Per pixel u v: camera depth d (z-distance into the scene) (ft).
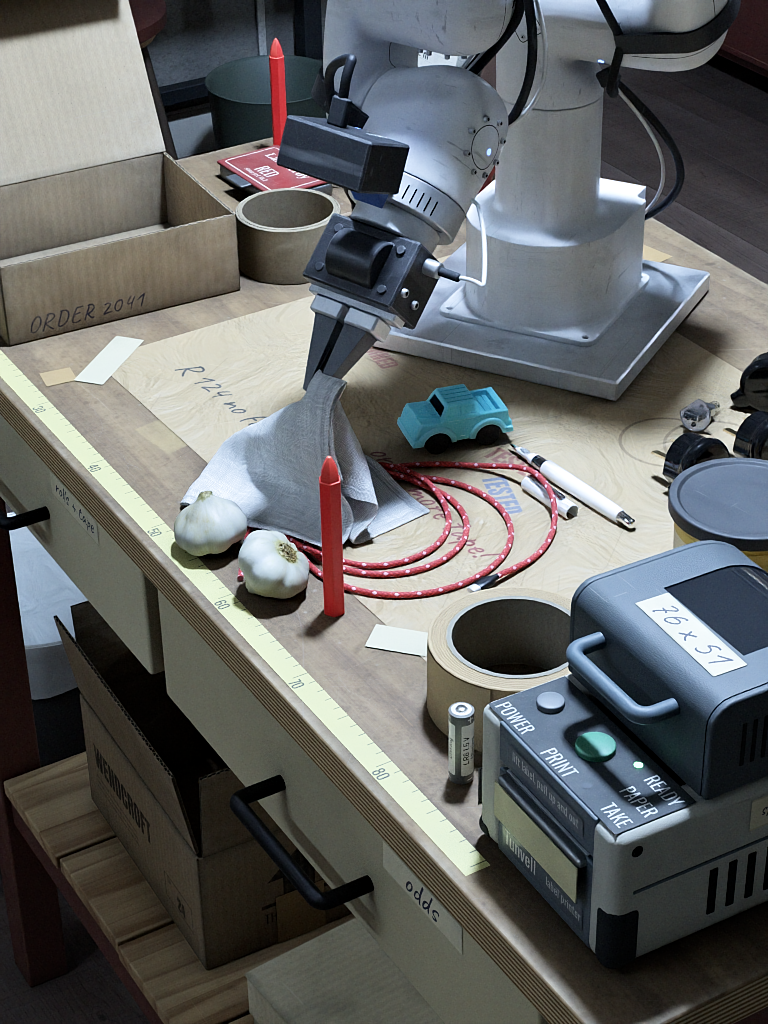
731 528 4.083
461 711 3.788
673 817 3.333
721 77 14.601
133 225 5.907
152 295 5.478
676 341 5.319
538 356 5.144
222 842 5.834
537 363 5.114
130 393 5.137
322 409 4.429
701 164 13.323
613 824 3.312
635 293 5.392
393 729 4.007
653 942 3.449
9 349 5.341
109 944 6.301
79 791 6.747
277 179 6.091
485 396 4.936
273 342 5.347
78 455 4.888
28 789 6.759
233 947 6.062
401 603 4.358
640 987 3.427
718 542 3.673
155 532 4.604
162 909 6.280
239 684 4.407
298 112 12.101
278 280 5.620
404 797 3.837
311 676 4.153
